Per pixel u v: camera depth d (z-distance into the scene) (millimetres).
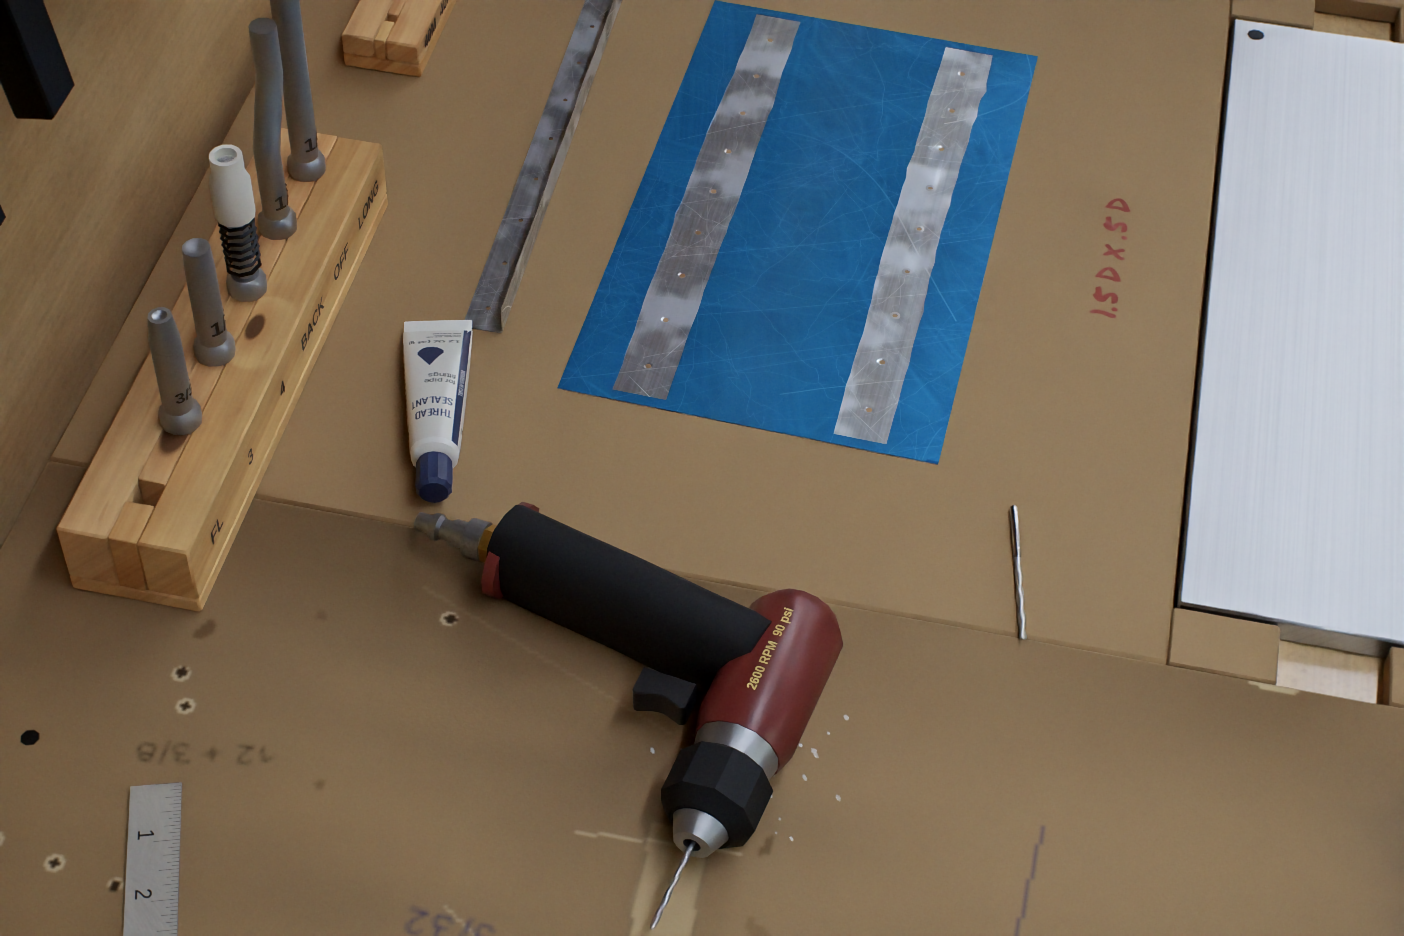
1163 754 886
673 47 1169
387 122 1124
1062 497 973
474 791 866
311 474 970
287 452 978
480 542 920
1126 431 999
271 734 881
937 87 1152
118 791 862
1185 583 943
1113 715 898
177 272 1050
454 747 879
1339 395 1017
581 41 1169
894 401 1007
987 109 1141
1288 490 979
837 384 1013
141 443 928
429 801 863
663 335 1030
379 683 899
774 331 1033
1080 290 1057
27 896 831
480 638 915
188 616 918
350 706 891
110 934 822
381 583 932
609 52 1165
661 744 883
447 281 1051
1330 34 1191
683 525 957
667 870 846
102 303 1032
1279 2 1208
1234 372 1025
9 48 796
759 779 836
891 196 1096
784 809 865
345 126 1121
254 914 829
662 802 843
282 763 873
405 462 976
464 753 878
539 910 833
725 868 847
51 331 982
